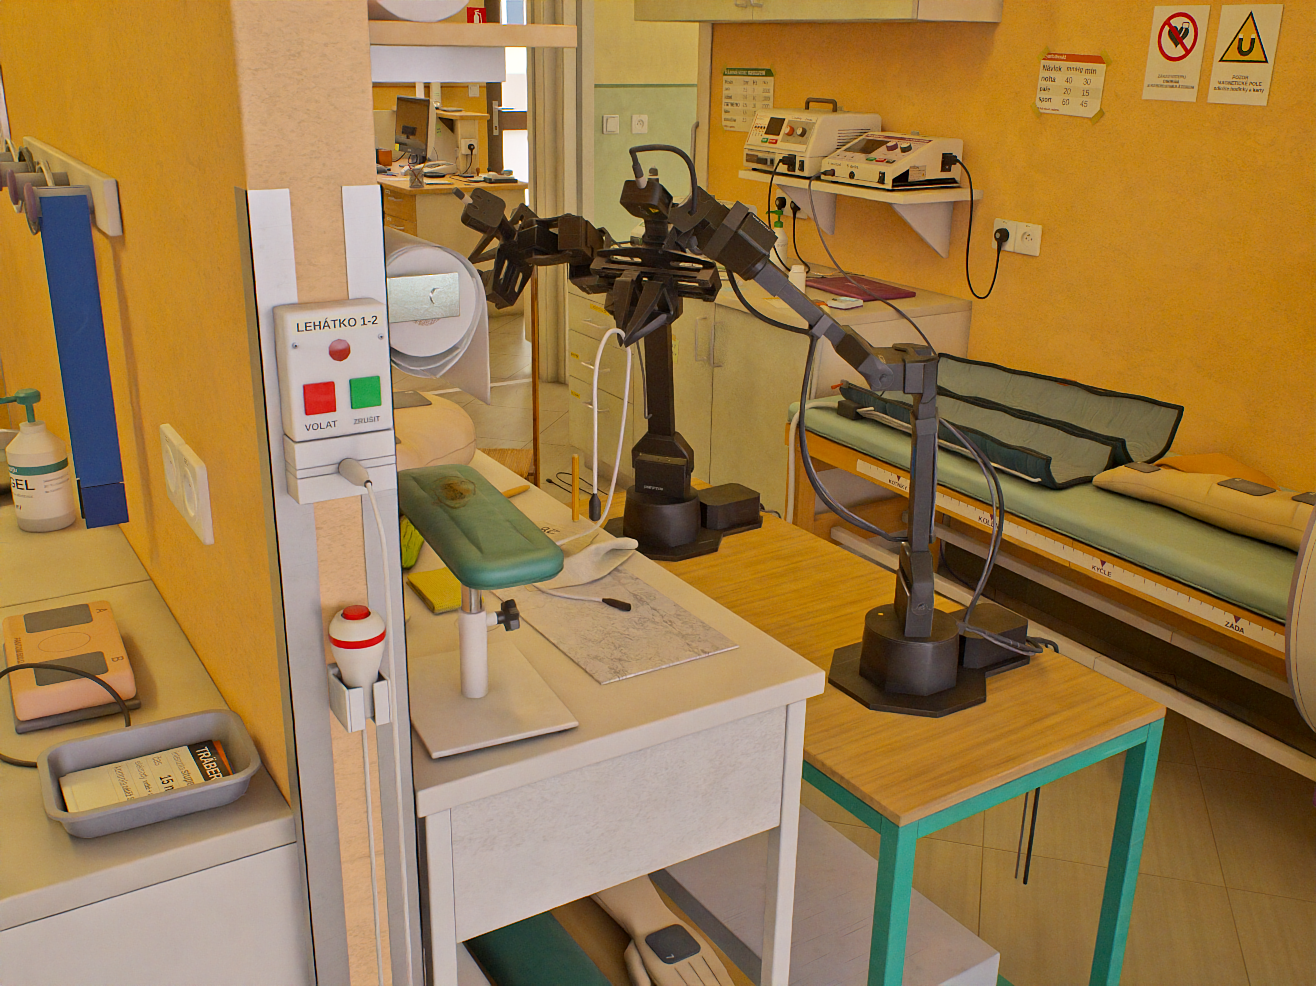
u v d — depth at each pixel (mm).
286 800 1144
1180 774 2810
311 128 932
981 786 1471
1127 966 2218
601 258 1466
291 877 1136
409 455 1781
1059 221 3342
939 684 1651
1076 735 1573
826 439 3230
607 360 4349
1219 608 2328
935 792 1447
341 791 1112
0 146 2210
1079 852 2531
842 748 1534
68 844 1073
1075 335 3358
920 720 1601
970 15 3336
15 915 1012
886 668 1645
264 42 898
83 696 1260
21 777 1168
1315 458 2846
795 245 4256
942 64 3601
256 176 922
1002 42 3406
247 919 1125
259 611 1111
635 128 5779
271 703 1131
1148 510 2599
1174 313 3093
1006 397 3228
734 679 1371
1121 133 3137
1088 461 2811
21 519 1735
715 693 1341
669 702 1321
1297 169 2772
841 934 1905
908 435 3071
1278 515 2371
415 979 1215
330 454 981
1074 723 1600
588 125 5579
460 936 1239
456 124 7752
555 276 5784
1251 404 2957
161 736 1196
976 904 2372
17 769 1180
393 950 1191
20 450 1700
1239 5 2820
